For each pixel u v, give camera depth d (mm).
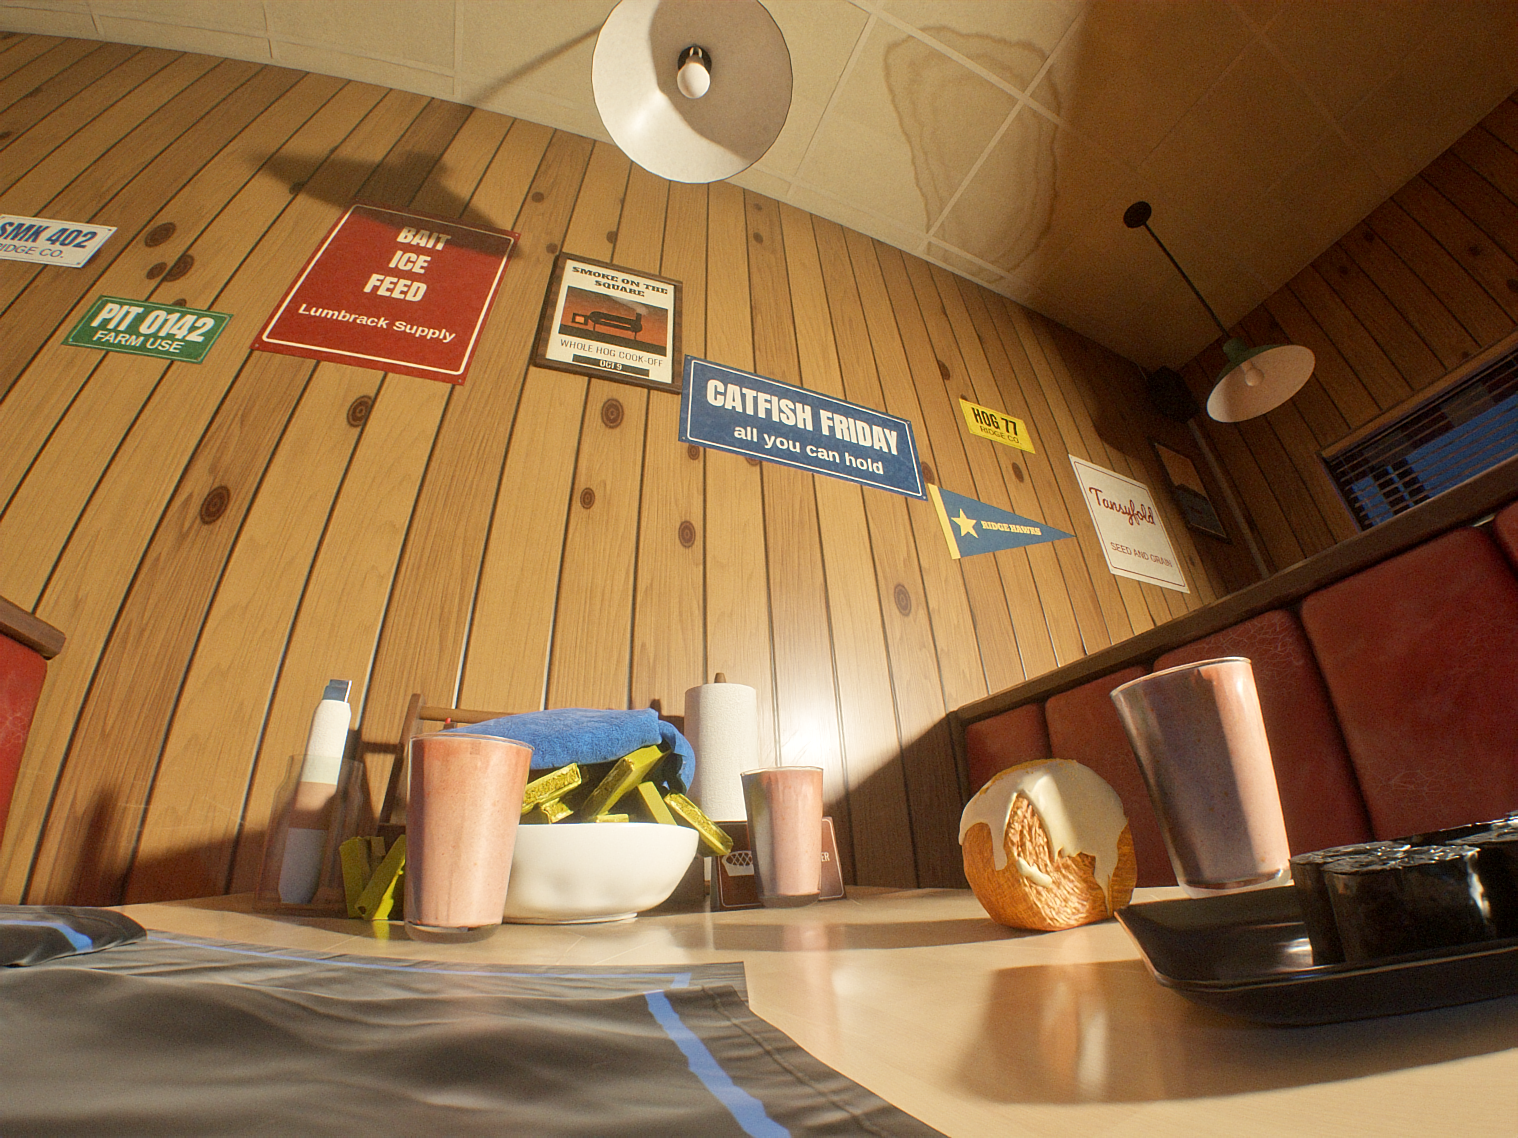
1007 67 1530
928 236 2110
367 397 995
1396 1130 53
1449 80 1303
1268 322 2293
